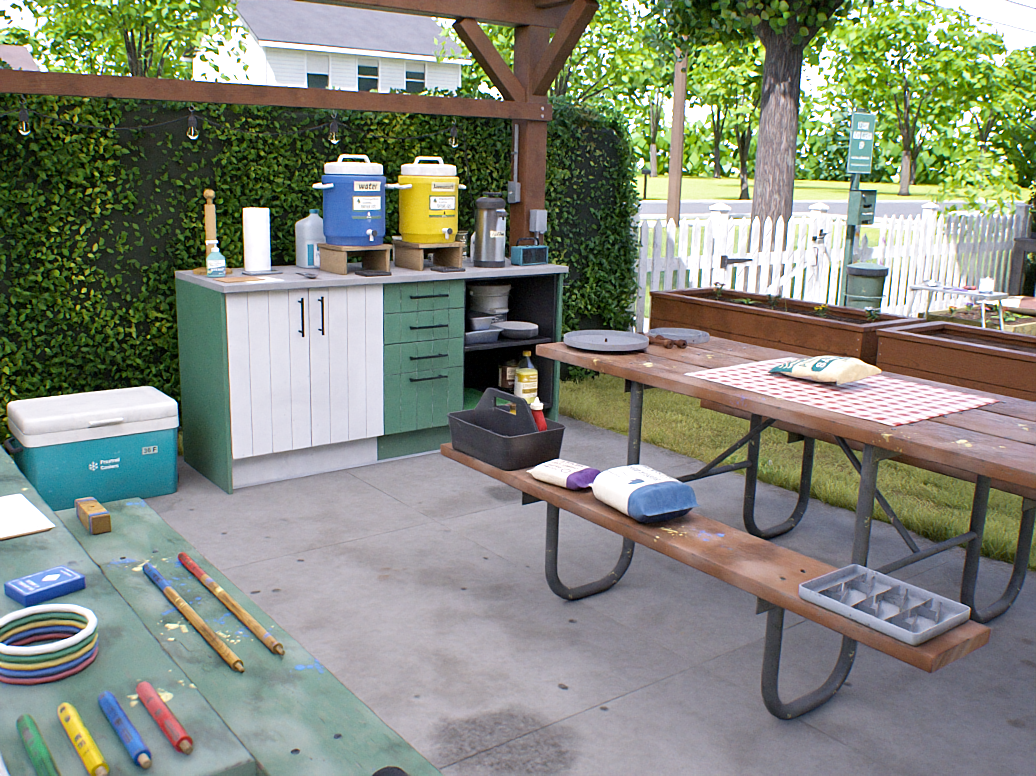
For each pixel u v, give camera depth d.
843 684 2.754
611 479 2.776
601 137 6.205
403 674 2.755
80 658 1.238
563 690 2.693
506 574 3.446
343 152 5.186
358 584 3.333
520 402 3.188
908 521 4.019
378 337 4.470
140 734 1.110
